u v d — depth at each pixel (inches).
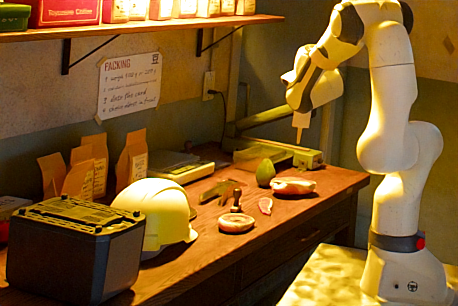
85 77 99.71
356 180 109.43
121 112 106.01
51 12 80.76
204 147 120.92
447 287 71.94
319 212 99.05
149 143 112.12
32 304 68.17
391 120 68.13
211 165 105.72
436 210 161.13
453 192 159.46
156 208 77.96
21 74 91.05
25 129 92.50
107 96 103.30
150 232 77.16
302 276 72.17
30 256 69.30
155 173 100.02
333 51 79.71
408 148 68.12
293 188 98.63
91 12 85.83
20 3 79.98
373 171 67.12
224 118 128.50
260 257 89.23
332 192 103.04
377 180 166.94
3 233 79.45
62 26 82.31
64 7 82.26
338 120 168.39
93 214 70.63
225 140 118.48
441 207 160.64
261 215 92.22
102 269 66.74
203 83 121.92
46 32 78.04
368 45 71.68
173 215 78.97
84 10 84.86
